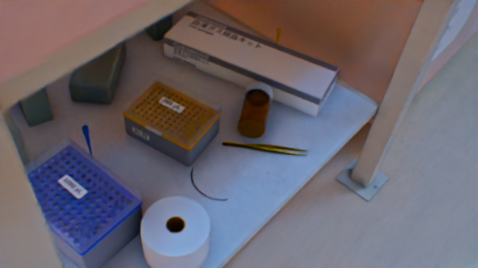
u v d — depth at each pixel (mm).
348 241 980
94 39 224
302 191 1046
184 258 640
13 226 244
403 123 1187
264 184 783
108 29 227
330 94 918
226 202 758
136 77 910
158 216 665
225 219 739
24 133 813
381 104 898
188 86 905
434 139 1162
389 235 995
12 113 837
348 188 1058
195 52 907
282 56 906
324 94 856
